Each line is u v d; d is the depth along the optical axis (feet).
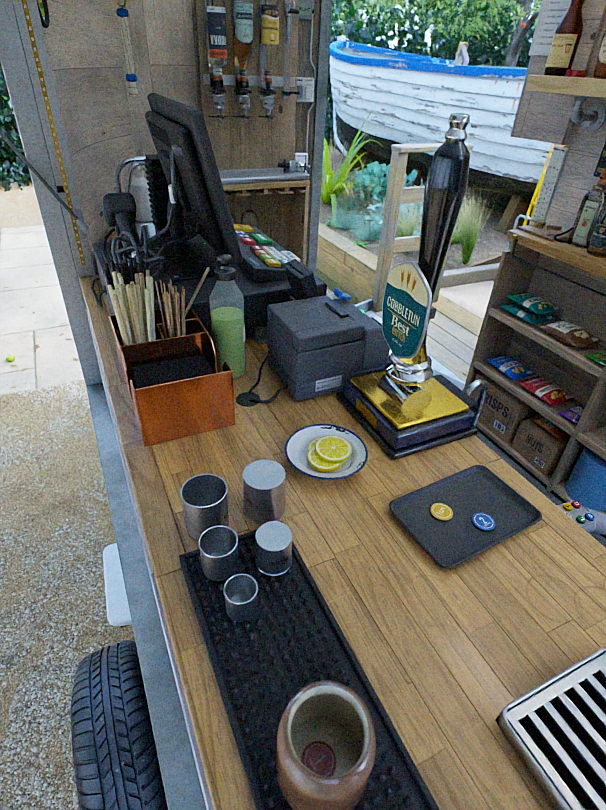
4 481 8.132
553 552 1.947
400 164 8.954
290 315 2.662
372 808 1.247
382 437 2.434
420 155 16.711
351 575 1.822
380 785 1.287
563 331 5.818
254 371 2.964
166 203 3.835
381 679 1.520
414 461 2.356
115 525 3.290
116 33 4.927
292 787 1.135
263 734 1.356
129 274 2.643
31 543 7.159
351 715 1.300
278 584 1.763
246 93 5.983
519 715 1.399
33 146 3.448
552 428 6.309
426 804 1.258
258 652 1.560
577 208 5.827
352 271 13.891
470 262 13.075
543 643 1.637
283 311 2.701
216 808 1.245
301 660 1.526
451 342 9.686
